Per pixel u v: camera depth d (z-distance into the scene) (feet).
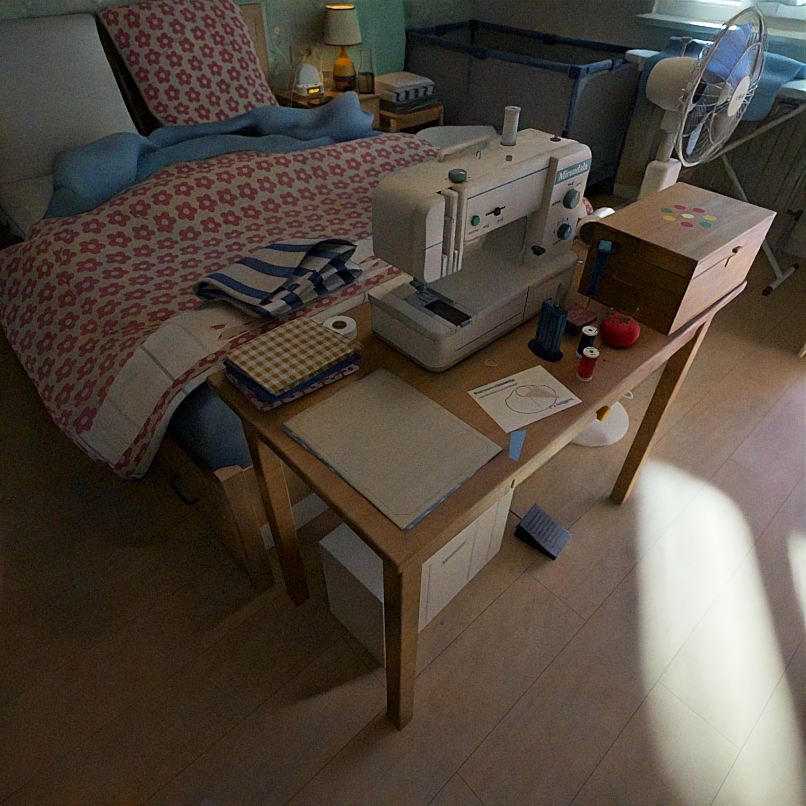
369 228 5.457
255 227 5.468
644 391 6.606
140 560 4.866
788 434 6.096
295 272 3.972
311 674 4.167
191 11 7.511
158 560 4.868
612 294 3.439
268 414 2.753
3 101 6.357
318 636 4.382
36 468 5.631
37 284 4.735
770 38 7.841
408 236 2.548
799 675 4.197
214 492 3.968
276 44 9.089
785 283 8.510
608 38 9.808
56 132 6.646
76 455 5.767
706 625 4.479
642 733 3.894
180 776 3.677
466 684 4.125
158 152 6.736
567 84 8.589
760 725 3.939
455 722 3.934
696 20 8.661
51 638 4.349
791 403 6.474
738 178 9.085
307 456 2.550
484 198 2.640
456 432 2.653
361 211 5.766
